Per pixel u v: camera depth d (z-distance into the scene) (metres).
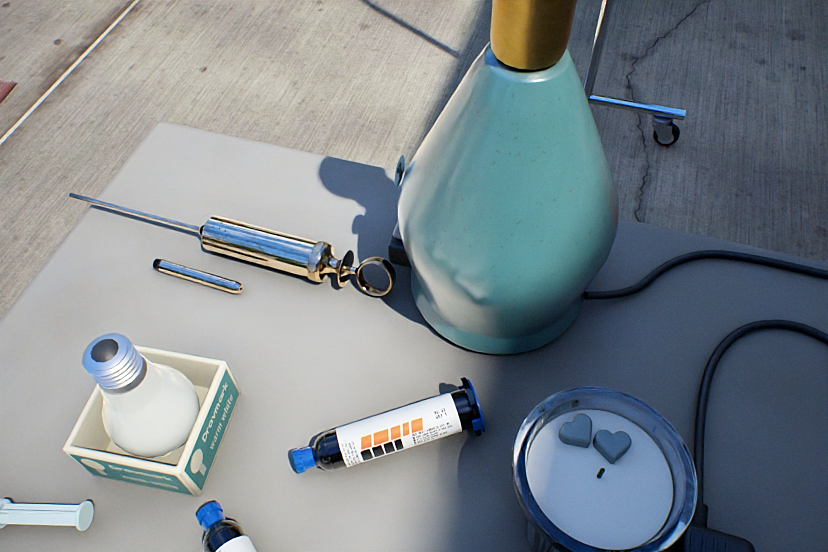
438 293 0.431
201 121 1.738
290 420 0.450
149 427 0.392
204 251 0.537
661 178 1.582
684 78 1.794
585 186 0.374
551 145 0.350
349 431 0.418
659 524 0.325
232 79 1.836
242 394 0.462
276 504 0.418
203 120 1.740
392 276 0.490
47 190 1.605
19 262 1.478
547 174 0.358
